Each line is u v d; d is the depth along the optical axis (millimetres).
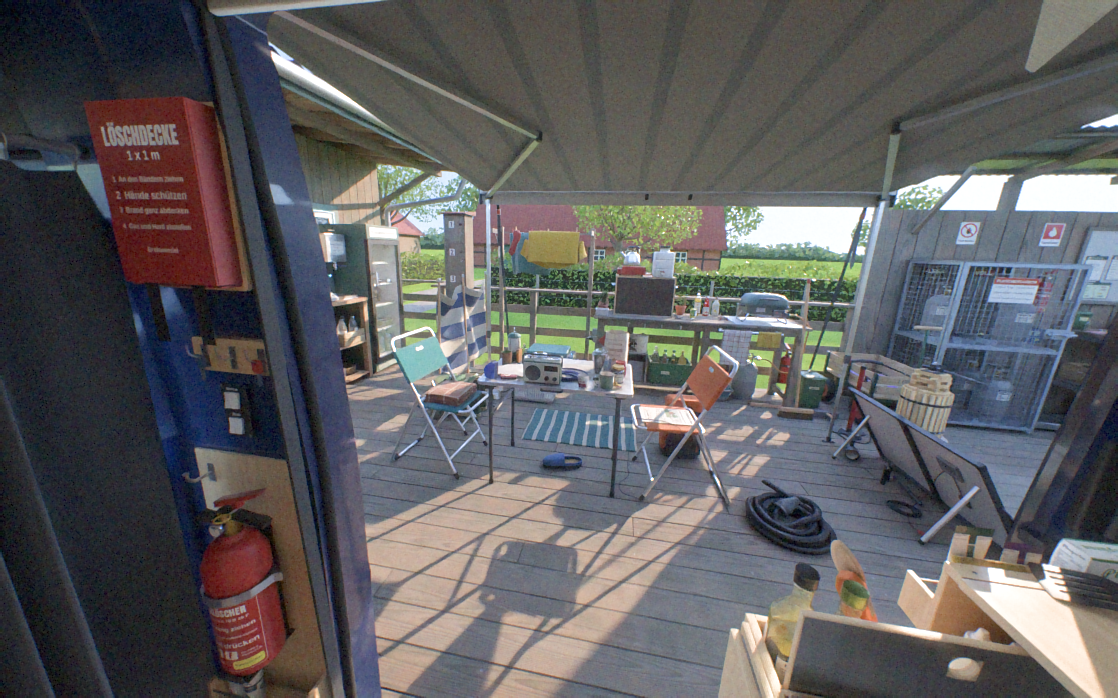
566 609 1579
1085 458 673
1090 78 1211
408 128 1864
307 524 753
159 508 739
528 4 1000
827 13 984
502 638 1453
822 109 1474
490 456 2361
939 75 1219
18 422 596
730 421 3415
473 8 1025
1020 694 482
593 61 1231
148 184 554
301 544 809
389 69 1342
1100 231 3408
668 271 3726
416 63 1298
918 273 3754
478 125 1789
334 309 4274
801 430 3278
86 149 609
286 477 773
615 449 2226
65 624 605
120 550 701
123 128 540
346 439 862
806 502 2174
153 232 572
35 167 724
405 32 1138
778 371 4029
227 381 753
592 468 2610
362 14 1069
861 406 2776
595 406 3656
